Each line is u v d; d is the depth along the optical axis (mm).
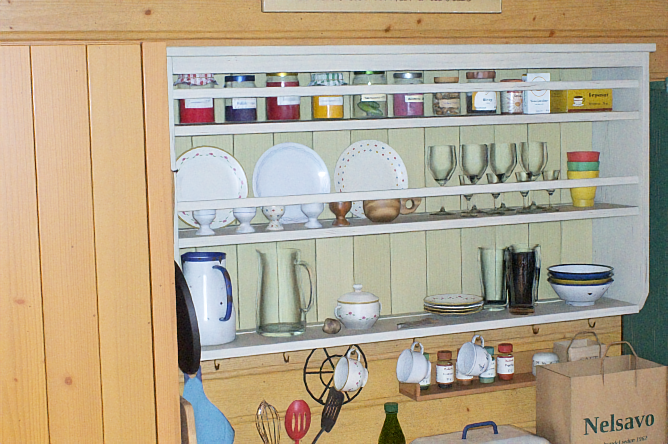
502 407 3110
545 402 2956
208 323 2606
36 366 2196
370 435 2972
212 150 2729
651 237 3082
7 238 2157
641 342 3147
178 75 2581
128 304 2251
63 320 2207
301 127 2611
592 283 2956
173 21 2696
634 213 2963
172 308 2285
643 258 2970
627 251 3023
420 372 2802
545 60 2815
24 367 2188
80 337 2222
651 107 3049
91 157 2203
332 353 2914
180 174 2704
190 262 2615
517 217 2836
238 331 2778
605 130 3075
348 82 2854
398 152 2919
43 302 2191
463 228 3005
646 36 3188
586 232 3145
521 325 2866
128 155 2227
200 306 2607
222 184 2740
